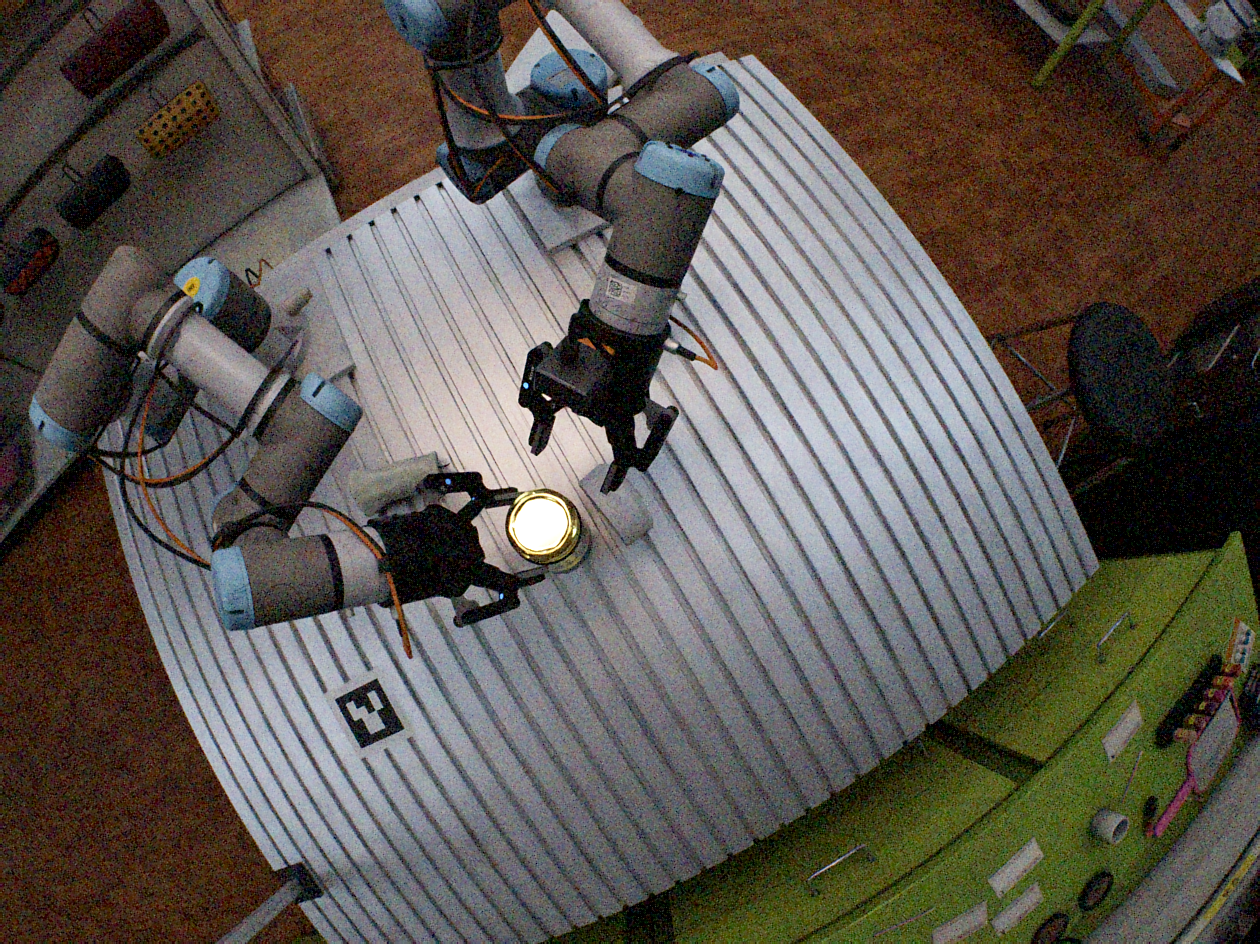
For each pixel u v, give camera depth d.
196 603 0.705
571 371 0.410
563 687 0.693
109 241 1.141
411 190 0.808
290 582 0.386
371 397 0.752
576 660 0.698
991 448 0.739
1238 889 0.270
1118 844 0.557
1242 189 1.756
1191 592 0.668
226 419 0.749
